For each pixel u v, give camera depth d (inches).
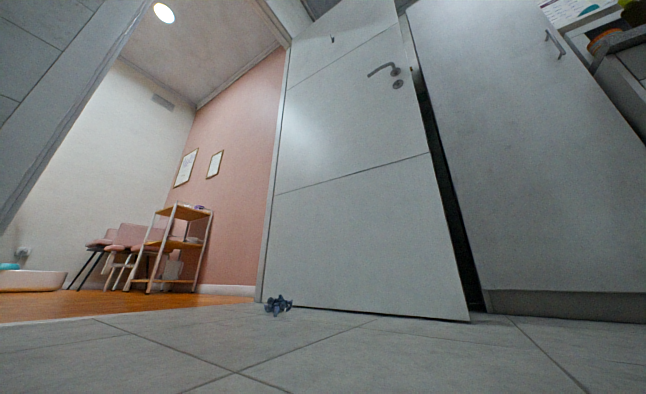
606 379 9.39
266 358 11.45
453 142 39.31
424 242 26.66
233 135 95.35
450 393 8.04
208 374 9.42
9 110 19.74
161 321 21.29
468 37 45.34
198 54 108.54
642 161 25.84
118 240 79.03
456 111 41.08
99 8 27.05
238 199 74.37
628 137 27.19
